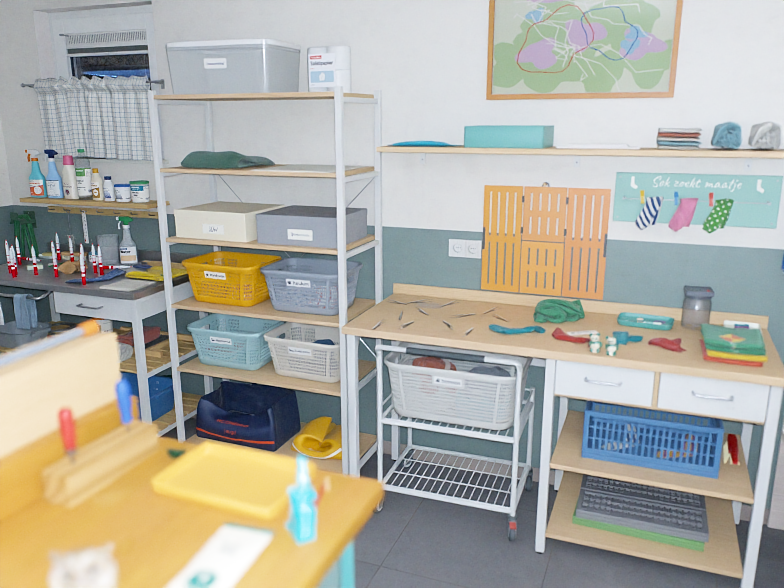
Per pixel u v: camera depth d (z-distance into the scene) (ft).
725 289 9.130
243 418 11.320
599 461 8.685
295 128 10.916
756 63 8.403
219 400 11.991
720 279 9.124
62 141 12.527
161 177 10.357
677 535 8.543
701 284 9.225
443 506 10.099
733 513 9.306
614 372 8.067
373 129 10.435
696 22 8.537
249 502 4.740
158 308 11.164
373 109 10.361
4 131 13.223
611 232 9.499
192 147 11.719
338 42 10.318
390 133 10.350
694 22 8.545
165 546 4.274
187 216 10.459
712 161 8.832
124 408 5.238
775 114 8.454
